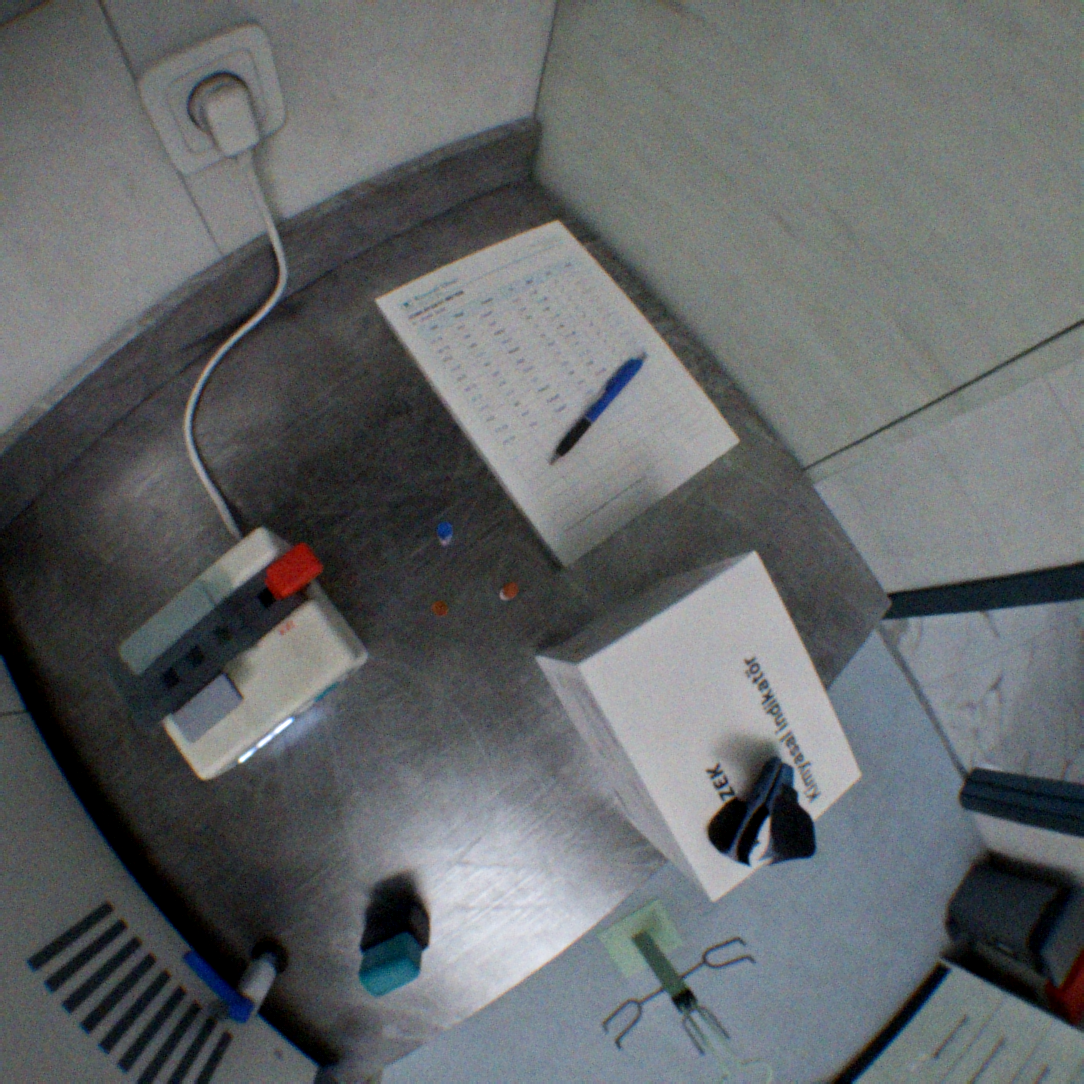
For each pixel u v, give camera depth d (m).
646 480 0.403
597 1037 1.077
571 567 0.394
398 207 0.392
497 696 0.367
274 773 0.328
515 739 0.363
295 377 0.385
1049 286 0.179
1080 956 0.892
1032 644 1.602
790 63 0.209
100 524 0.335
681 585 0.303
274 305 0.394
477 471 0.396
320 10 0.195
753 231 0.329
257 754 0.329
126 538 0.338
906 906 1.297
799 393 0.402
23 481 0.301
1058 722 1.573
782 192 0.286
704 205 0.346
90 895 0.222
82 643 0.315
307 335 0.394
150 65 0.158
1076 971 0.859
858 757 1.364
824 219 0.276
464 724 0.359
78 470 0.338
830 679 0.415
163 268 0.289
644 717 0.242
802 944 1.220
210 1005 0.234
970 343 0.245
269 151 0.271
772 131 0.256
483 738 0.360
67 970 0.162
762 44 0.211
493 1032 1.041
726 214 0.337
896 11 0.142
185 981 0.236
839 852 1.296
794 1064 1.123
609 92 0.324
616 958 1.135
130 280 0.274
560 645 0.345
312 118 0.270
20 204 0.165
